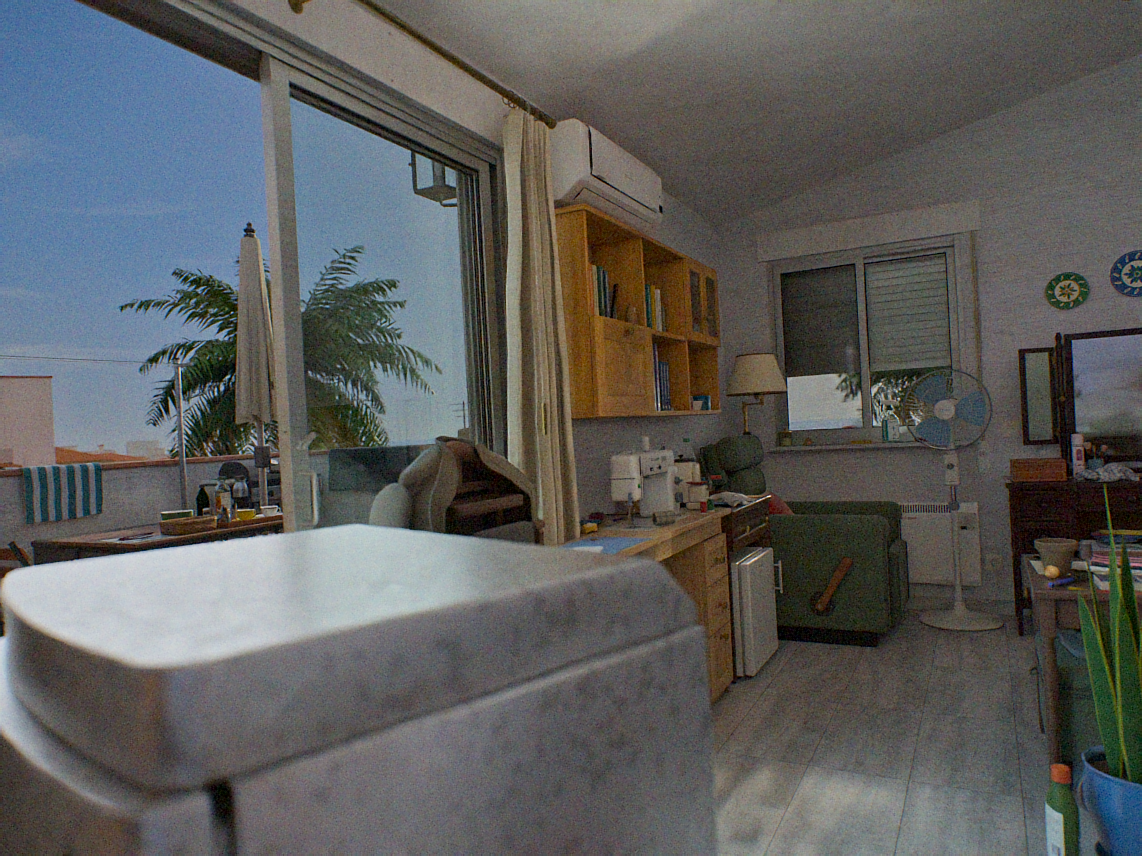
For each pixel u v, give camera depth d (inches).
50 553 189.25
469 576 33.49
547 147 103.00
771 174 166.89
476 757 28.05
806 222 183.58
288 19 72.36
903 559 159.76
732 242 191.94
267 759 23.60
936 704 117.53
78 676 25.01
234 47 70.44
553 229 102.96
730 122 137.00
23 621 29.78
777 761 100.91
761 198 180.38
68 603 32.17
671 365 142.77
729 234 192.24
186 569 39.53
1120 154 155.00
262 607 29.37
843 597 149.17
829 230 180.38
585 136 111.26
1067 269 159.64
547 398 99.36
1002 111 164.31
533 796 29.76
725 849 80.87
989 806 86.75
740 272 191.21
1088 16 131.70
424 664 27.38
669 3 98.86
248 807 22.62
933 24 121.09
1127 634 70.00
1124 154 154.70
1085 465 159.07
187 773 22.27
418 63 89.24
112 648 24.43
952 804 87.62
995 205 165.35
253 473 232.79
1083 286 157.69
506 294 96.89
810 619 152.16
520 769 29.38
